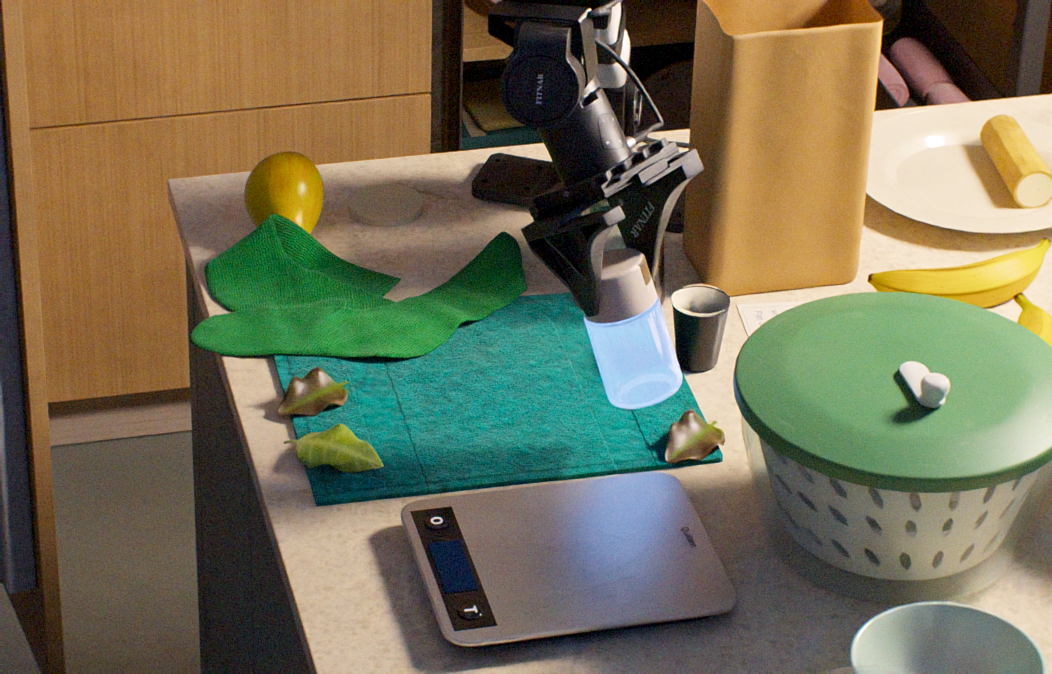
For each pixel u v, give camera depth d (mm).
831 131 2571
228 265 2633
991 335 2314
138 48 3715
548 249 2331
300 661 2352
